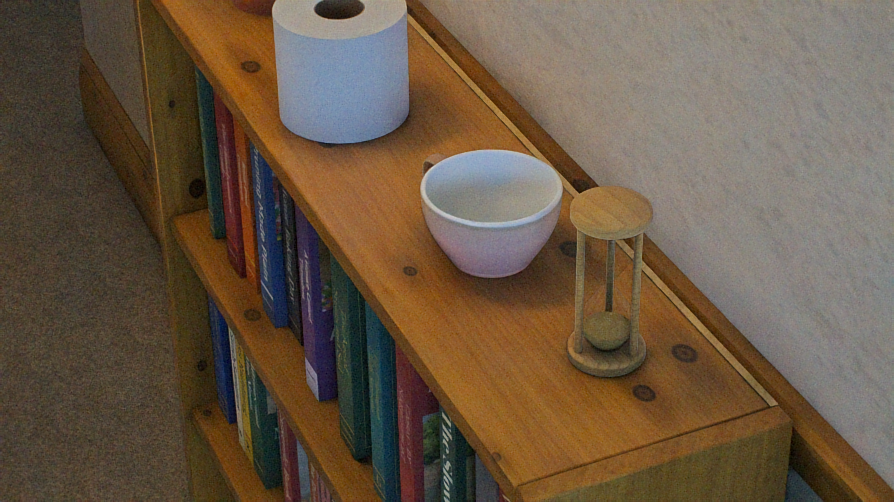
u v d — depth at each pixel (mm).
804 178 1292
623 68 1499
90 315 3026
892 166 1192
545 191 1505
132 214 3259
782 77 1286
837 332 1301
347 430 1777
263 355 1907
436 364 1398
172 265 2148
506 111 1698
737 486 1351
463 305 1457
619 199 1341
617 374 1381
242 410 2152
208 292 2026
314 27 1612
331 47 1599
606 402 1360
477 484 1479
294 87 1637
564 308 1452
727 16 1333
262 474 2138
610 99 1534
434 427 1604
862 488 1290
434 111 1692
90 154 3419
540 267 1496
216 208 2055
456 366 1396
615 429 1336
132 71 3123
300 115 1648
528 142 1647
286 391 1861
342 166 1620
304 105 1639
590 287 1473
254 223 1944
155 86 2025
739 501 1360
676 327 1430
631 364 1382
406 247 1521
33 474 2720
